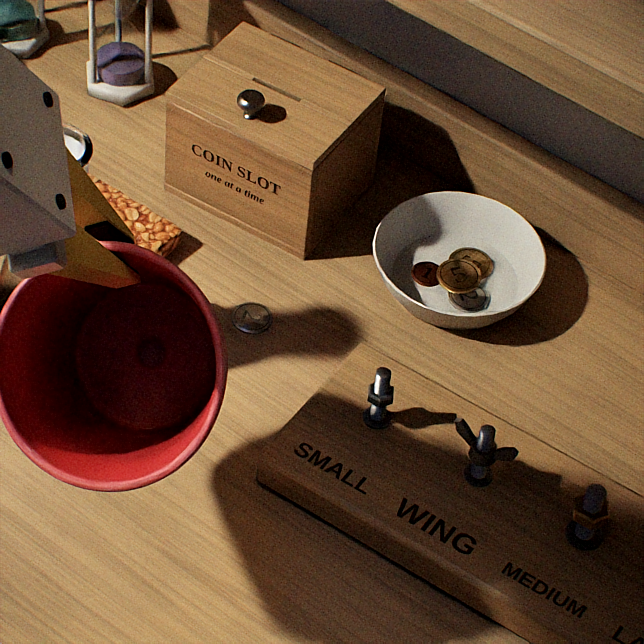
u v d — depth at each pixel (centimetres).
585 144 106.5
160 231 106.2
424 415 97.2
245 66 107.1
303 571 92.8
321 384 101.3
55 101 73.1
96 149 112.6
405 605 91.9
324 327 104.1
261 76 106.6
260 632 90.1
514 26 67.5
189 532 93.8
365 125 106.5
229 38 108.7
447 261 107.3
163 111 115.5
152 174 111.5
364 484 93.8
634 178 105.6
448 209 109.0
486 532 92.3
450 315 102.1
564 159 108.2
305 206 104.5
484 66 108.1
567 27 67.4
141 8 122.2
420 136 112.2
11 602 90.2
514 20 67.5
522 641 91.0
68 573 91.6
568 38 66.9
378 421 96.6
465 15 68.7
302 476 93.8
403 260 107.7
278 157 103.3
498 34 68.2
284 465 94.2
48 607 90.1
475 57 108.2
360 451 95.2
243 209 107.7
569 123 106.4
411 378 98.9
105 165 111.7
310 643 89.9
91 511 94.2
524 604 89.6
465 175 111.6
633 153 104.5
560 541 92.3
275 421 99.2
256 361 102.0
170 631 89.8
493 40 68.5
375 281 106.9
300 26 114.3
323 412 96.8
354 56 112.7
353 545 94.1
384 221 106.6
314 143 103.1
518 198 109.8
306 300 105.4
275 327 103.8
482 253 108.3
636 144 104.0
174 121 106.2
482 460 92.8
